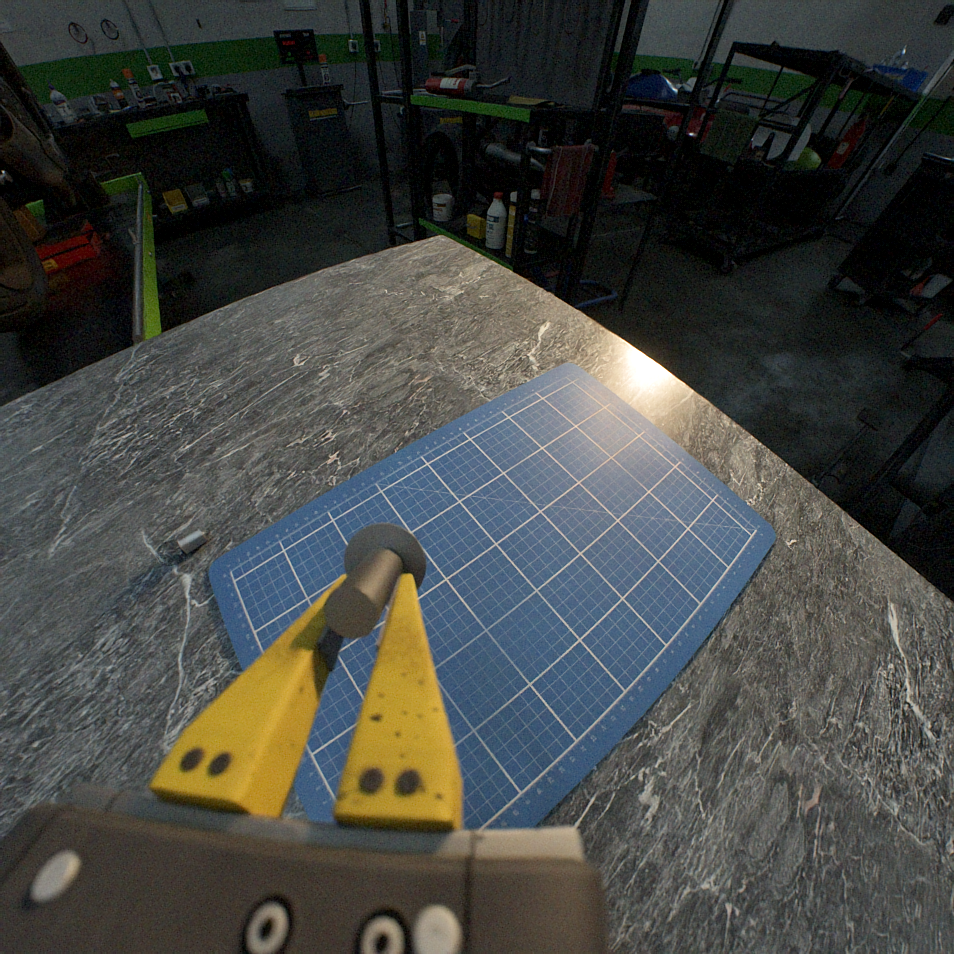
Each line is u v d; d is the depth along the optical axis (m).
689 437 0.364
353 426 0.361
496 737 0.213
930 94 2.180
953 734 0.200
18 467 0.327
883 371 1.698
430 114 2.838
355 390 0.391
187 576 0.267
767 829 0.178
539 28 0.906
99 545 0.278
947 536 0.664
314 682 0.086
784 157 1.623
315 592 0.264
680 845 0.177
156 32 1.910
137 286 0.783
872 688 0.222
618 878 0.169
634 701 0.224
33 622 0.236
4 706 0.200
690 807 0.188
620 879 0.168
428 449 0.342
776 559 0.285
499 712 0.222
